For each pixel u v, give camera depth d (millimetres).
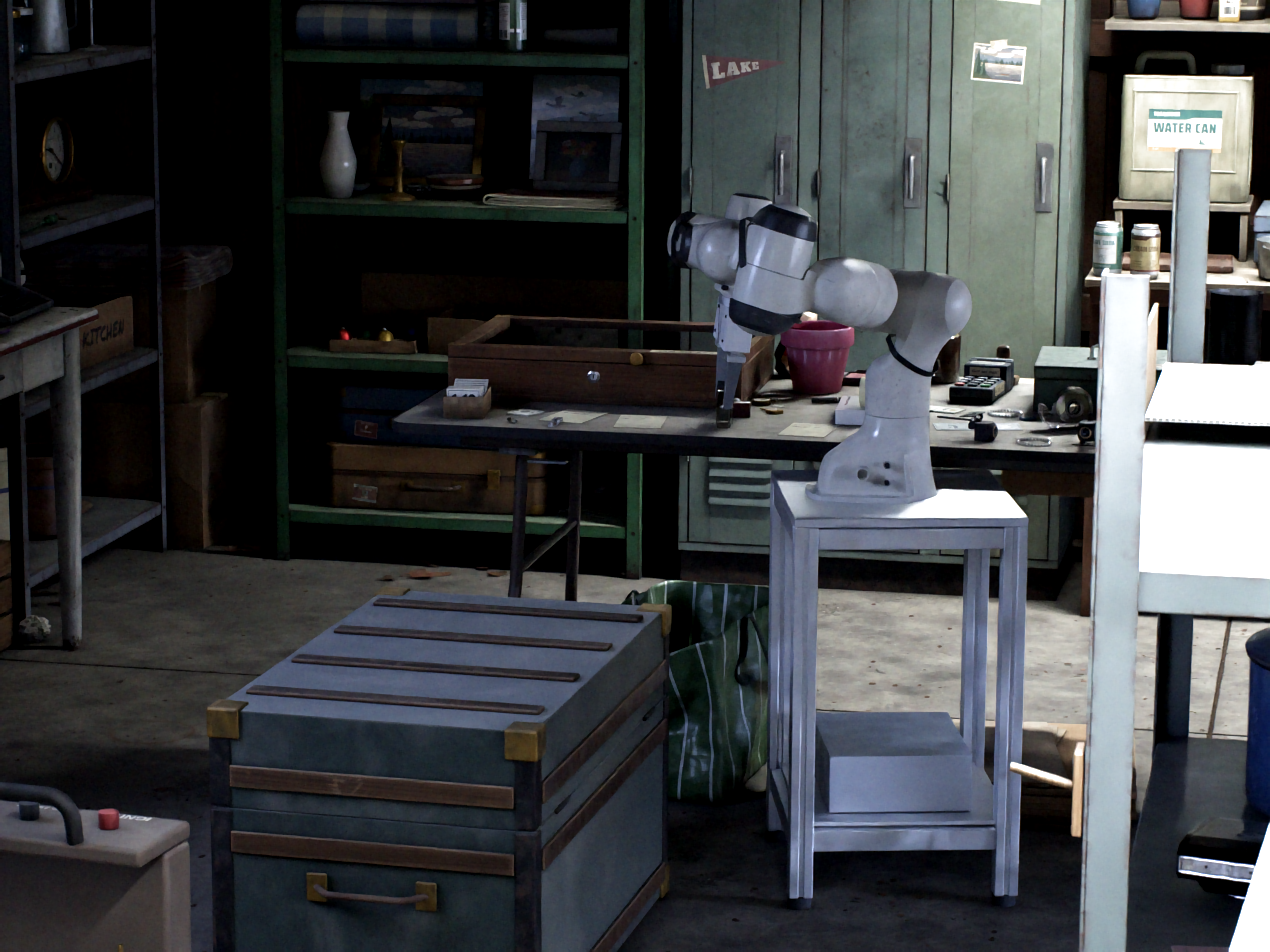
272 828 4957
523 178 8350
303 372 8754
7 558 7325
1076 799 2273
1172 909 2657
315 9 8047
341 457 8245
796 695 5560
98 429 8410
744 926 5549
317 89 8600
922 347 5602
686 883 5772
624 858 5398
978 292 7770
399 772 4888
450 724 4866
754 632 6336
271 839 4953
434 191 8141
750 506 7986
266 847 4957
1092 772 2267
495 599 5650
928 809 5681
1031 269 7733
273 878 4972
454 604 5582
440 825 4889
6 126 7289
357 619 5503
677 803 6243
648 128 8324
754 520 7991
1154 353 2803
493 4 8457
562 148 8307
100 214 7840
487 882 4886
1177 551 2293
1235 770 3049
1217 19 7868
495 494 8191
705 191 7865
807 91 7770
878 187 7774
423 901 4909
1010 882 5642
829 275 5387
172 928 3532
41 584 7991
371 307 8425
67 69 7598
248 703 4973
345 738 4900
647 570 8185
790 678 5585
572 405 6211
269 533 8582
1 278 7250
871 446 5646
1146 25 7740
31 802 3557
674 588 6613
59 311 7229
